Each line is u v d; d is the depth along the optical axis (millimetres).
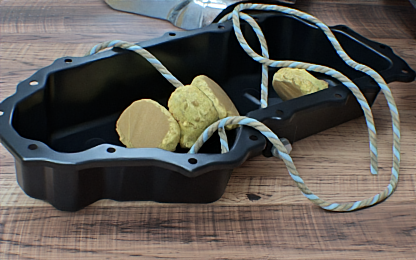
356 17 1123
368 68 762
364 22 1107
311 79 749
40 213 641
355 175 728
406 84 923
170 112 720
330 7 1154
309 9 1138
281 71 788
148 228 634
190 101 691
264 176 717
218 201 676
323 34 859
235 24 824
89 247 606
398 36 1068
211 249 615
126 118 721
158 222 642
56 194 619
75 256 594
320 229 648
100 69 732
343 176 726
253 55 809
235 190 693
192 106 690
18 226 623
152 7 1057
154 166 623
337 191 702
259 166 732
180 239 624
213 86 774
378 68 823
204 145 750
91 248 605
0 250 593
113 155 590
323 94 716
